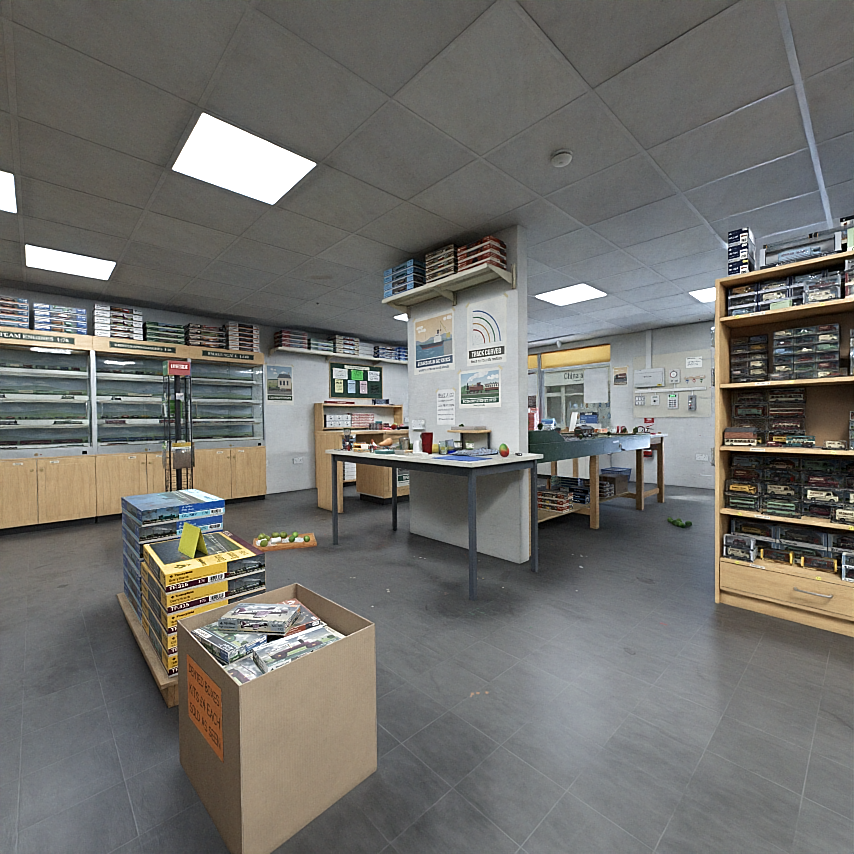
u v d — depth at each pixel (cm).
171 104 181.7
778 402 228.5
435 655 184.9
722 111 189.6
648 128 200.2
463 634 202.7
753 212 283.8
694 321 605.6
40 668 178.4
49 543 365.1
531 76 168.9
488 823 107.8
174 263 362.8
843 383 210.6
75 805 114.2
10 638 203.7
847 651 184.4
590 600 238.9
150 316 504.0
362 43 153.3
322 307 508.9
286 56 158.4
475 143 209.7
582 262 371.4
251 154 216.2
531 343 768.1
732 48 157.2
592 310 537.3
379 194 255.9
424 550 333.8
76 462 424.9
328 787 112.5
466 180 241.9
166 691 154.1
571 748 132.0
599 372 729.5
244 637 123.3
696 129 200.8
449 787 118.4
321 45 153.9
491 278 308.6
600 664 176.8
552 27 148.0
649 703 152.3
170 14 141.6
